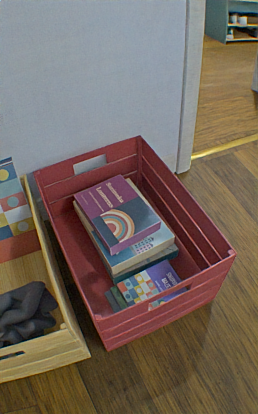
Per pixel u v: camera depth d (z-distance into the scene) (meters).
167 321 0.826
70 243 1.002
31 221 0.925
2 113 0.761
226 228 1.056
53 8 0.605
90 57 0.751
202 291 0.765
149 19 0.723
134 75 0.848
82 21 0.662
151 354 0.792
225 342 0.797
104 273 0.928
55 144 0.916
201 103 1.584
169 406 0.689
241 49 2.187
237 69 1.901
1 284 0.908
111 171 1.032
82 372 0.763
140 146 0.988
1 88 0.707
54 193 0.985
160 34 0.772
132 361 0.782
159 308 0.702
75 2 0.614
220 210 1.108
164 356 0.786
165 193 0.955
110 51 0.760
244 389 0.696
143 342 0.817
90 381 0.745
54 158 0.953
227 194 1.157
